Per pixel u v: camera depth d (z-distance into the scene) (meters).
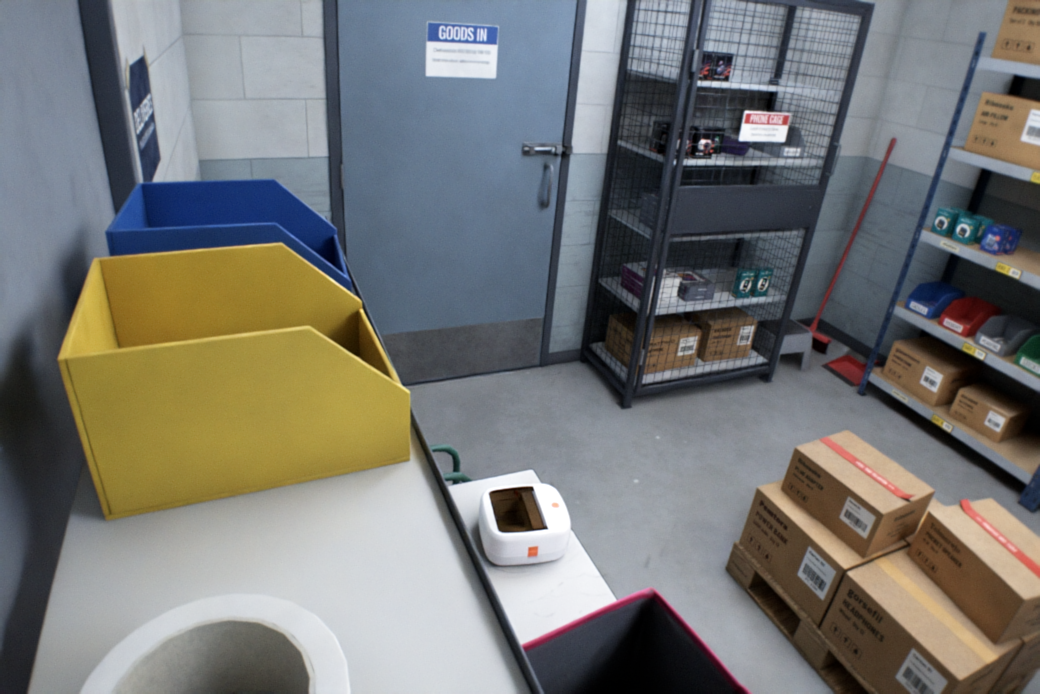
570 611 0.994
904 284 3.595
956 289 3.160
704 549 2.374
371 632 0.319
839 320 4.057
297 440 0.397
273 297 0.499
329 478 0.419
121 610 0.315
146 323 0.466
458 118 2.704
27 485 0.388
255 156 2.474
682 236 2.810
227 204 0.639
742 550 2.197
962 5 3.063
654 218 2.909
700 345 3.432
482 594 0.346
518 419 3.035
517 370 3.432
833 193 3.755
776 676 1.911
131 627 0.307
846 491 1.872
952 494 2.757
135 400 0.343
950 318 2.976
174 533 0.365
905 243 3.558
